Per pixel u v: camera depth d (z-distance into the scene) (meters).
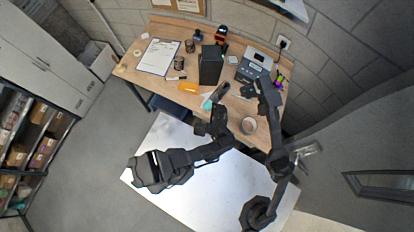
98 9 1.326
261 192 0.520
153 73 0.938
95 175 1.943
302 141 0.325
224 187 0.626
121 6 1.118
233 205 0.576
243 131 0.591
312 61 0.305
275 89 0.323
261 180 0.538
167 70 0.899
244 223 0.509
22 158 1.890
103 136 2.050
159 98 1.597
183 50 0.886
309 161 0.314
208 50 0.599
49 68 1.492
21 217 2.281
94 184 1.913
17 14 0.962
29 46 1.212
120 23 1.389
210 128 0.500
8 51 1.091
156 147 0.850
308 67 0.362
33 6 1.336
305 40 0.273
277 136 0.337
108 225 1.669
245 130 0.579
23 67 1.277
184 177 0.728
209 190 0.658
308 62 0.341
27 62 1.282
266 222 0.375
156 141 0.859
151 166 0.404
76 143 2.229
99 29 1.748
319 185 0.255
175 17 0.913
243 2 0.454
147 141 0.884
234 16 0.582
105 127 2.075
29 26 1.104
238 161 0.626
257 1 0.379
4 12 0.870
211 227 0.592
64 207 2.023
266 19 0.424
